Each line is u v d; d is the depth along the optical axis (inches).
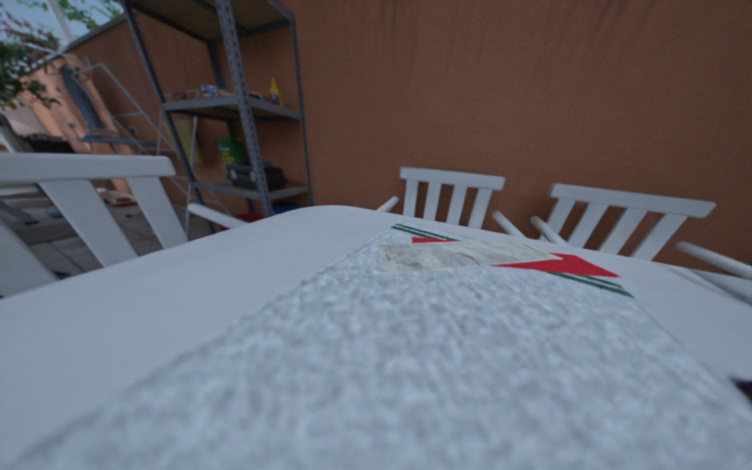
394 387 3.65
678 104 22.71
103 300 5.07
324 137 44.00
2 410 2.78
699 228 26.58
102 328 4.29
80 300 4.98
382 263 8.18
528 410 3.38
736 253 26.05
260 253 8.37
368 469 2.58
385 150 40.08
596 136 27.02
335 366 3.94
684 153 24.22
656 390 3.79
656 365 4.33
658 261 30.12
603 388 3.79
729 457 2.82
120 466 2.35
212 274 6.67
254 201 63.69
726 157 22.88
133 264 6.76
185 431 2.75
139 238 57.90
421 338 4.78
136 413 2.87
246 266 7.34
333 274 7.13
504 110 29.96
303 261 8.07
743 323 6.11
